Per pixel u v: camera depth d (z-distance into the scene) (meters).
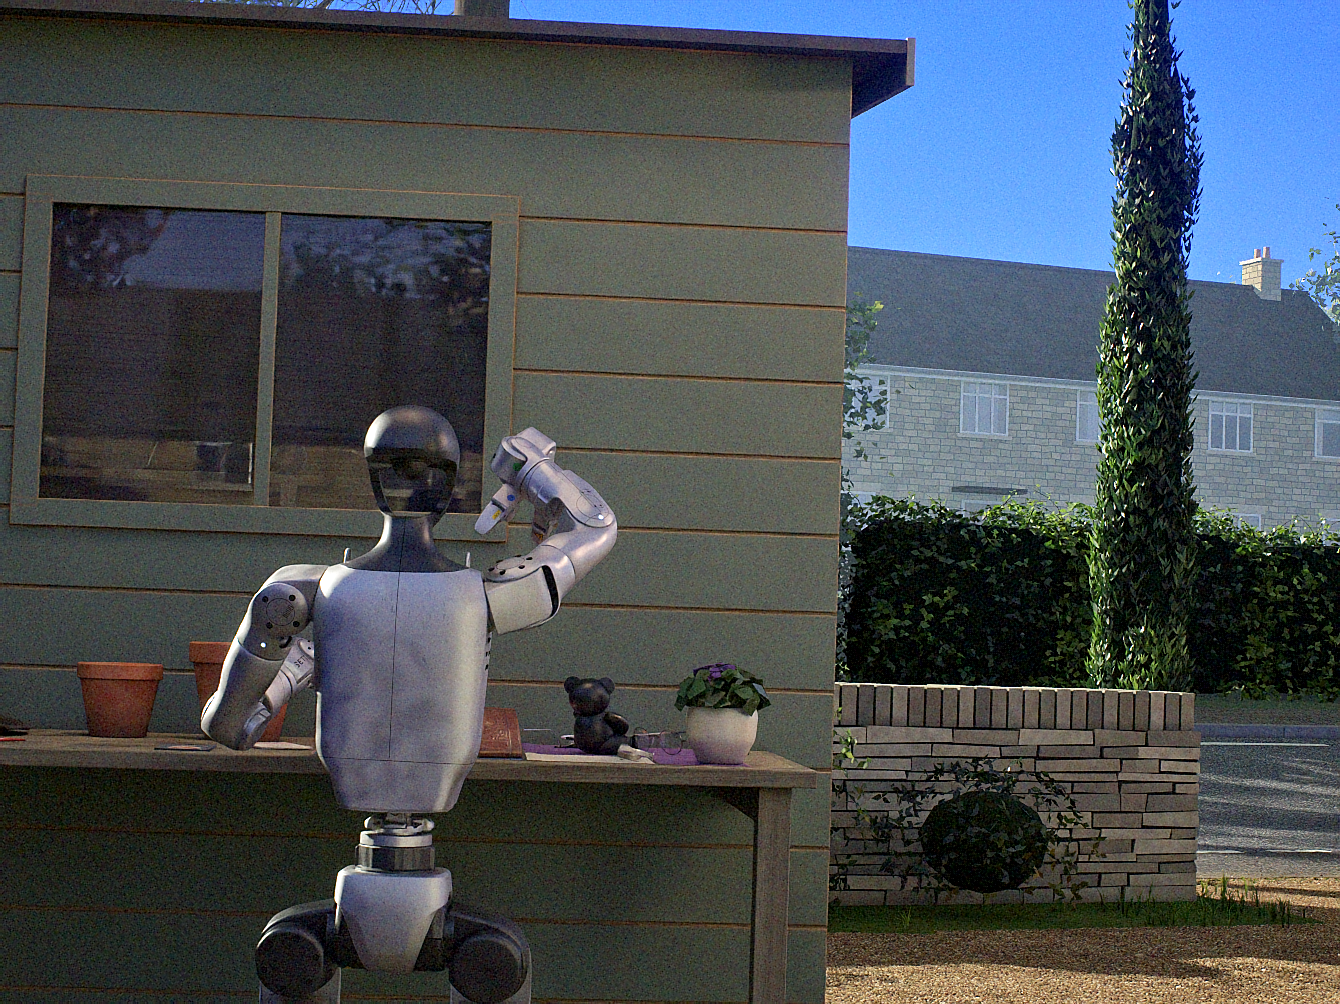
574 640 3.707
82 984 3.616
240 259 4.918
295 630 2.853
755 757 3.514
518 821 3.685
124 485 4.851
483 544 3.702
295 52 3.716
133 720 3.449
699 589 3.727
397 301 4.941
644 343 3.739
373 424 2.853
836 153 3.780
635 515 3.724
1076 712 9.873
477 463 4.939
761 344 3.755
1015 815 9.009
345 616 2.808
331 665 2.808
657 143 3.756
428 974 3.661
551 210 3.737
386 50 3.728
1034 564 21.407
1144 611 10.833
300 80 3.715
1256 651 22.116
